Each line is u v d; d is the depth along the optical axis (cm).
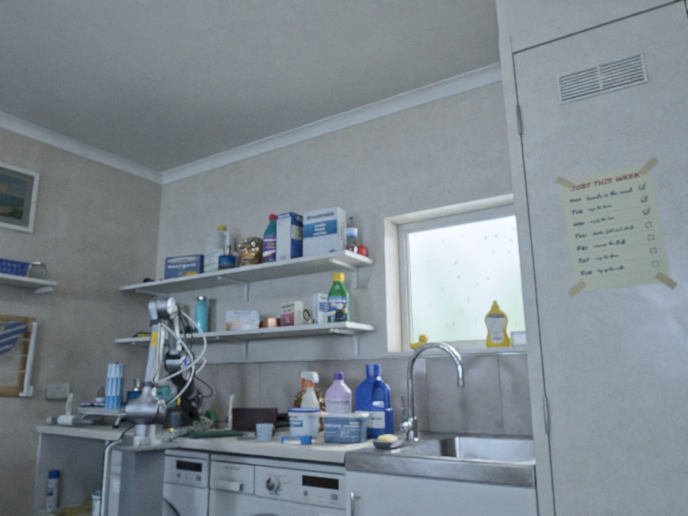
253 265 247.1
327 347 246.2
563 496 124.2
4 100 243.1
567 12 146.2
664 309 119.9
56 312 269.8
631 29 135.0
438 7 185.7
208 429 216.0
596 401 124.1
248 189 294.4
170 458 202.6
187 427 209.3
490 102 223.5
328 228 237.4
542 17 150.0
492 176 217.0
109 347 292.6
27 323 255.6
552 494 125.3
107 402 243.3
